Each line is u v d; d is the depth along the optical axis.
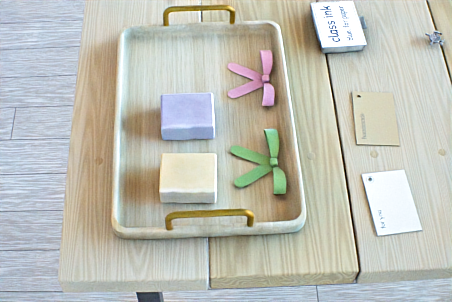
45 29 1.979
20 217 1.639
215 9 0.930
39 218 1.639
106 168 0.851
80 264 0.779
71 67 1.900
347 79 0.937
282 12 1.005
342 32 0.962
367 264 0.786
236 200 0.823
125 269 0.778
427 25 0.998
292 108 0.908
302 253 0.793
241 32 0.970
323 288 1.555
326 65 0.951
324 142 0.879
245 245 0.798
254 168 0.846
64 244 0.793
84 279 0.769
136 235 0.784
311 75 0.940
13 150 1.745
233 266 0.783
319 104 0.913
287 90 0.893
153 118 0.887
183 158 0.822
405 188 0.841
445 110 0.911
